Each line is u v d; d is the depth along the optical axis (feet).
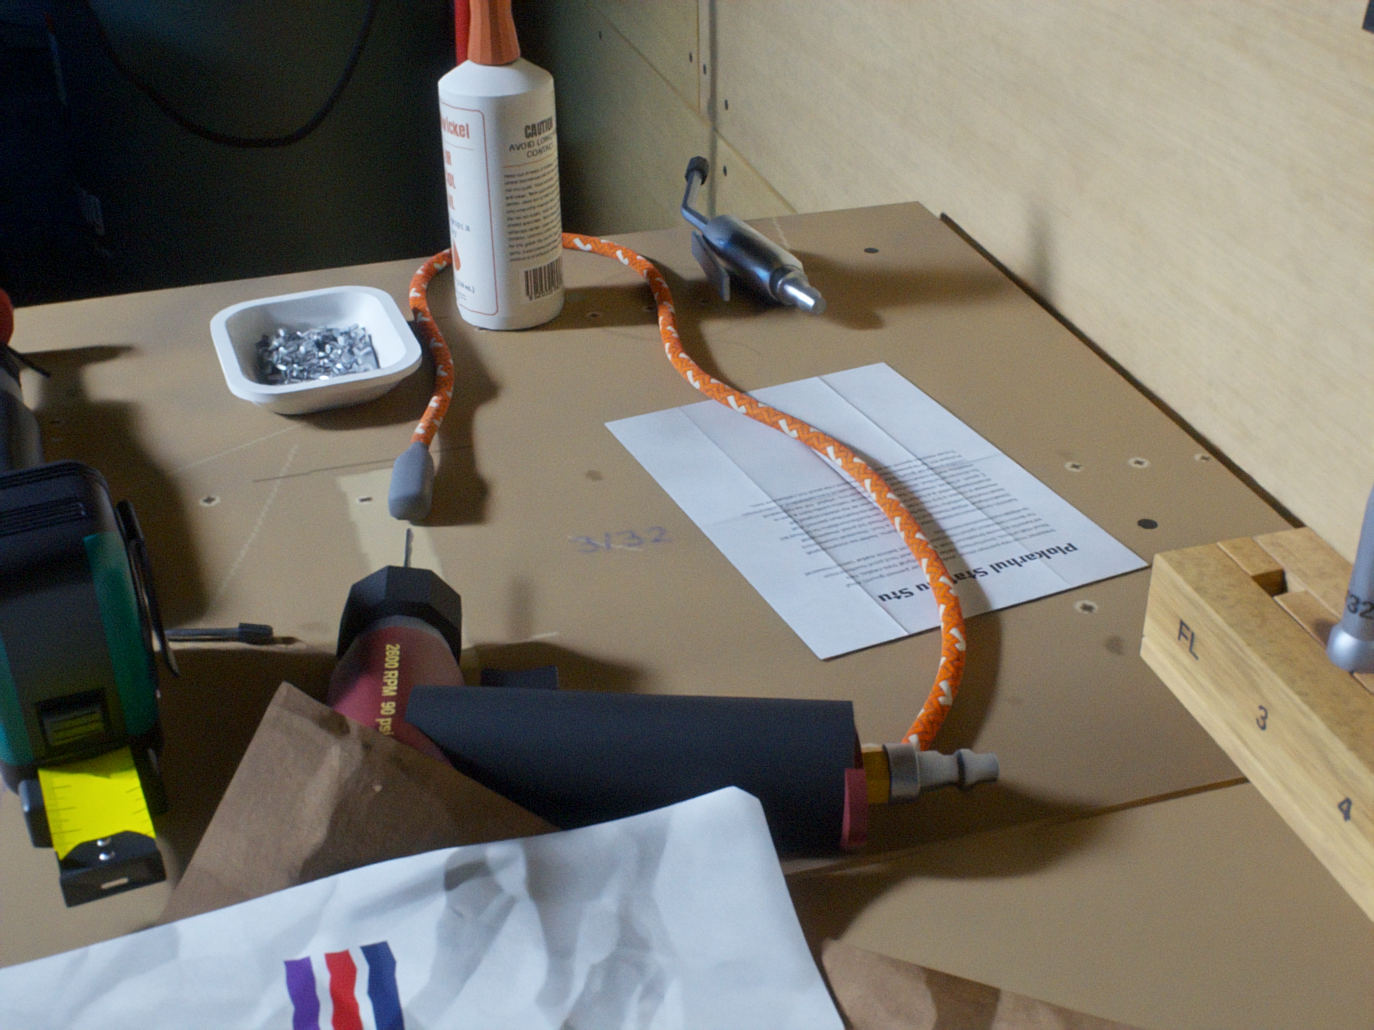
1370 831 1.400
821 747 1.460
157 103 5.384
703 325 2.487
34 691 1.502
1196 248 2.165
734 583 1.889
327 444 2.186
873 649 1.776
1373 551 1.462
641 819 1.459
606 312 2.532
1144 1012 1.338
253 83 5.669
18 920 1.444
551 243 2.445
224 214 5.883
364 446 2.180
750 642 1.790
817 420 2.215
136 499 2.071
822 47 3.388
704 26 4.174
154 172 5.840
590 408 2.262
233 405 2.288
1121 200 2.332
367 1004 1.334
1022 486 2.058
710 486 2.069
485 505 2.045
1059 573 1.890
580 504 2.044
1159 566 1.686
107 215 6.060
